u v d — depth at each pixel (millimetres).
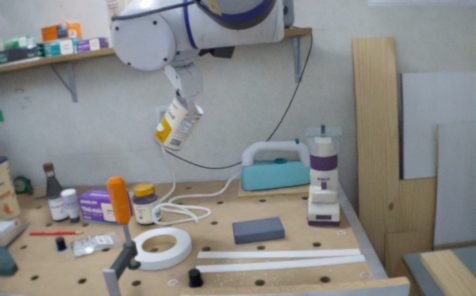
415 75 1076
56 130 1238
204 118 1187
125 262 599
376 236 1135
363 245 736
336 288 496
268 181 1044
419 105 1090
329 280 642
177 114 760
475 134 1060
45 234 887
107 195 946
